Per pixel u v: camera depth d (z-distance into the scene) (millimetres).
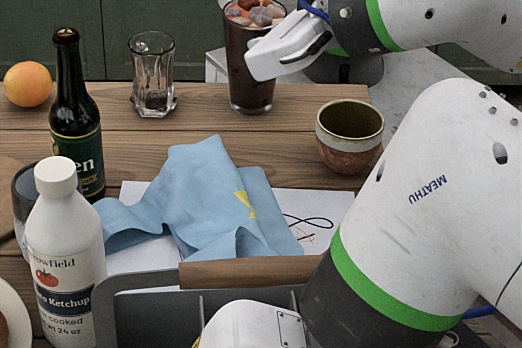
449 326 555
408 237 517
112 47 2581
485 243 487
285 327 608
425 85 1572
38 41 2560
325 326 566
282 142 1170
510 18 887
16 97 1173
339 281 557
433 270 519
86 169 1010
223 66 1592
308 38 947
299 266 680
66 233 778
